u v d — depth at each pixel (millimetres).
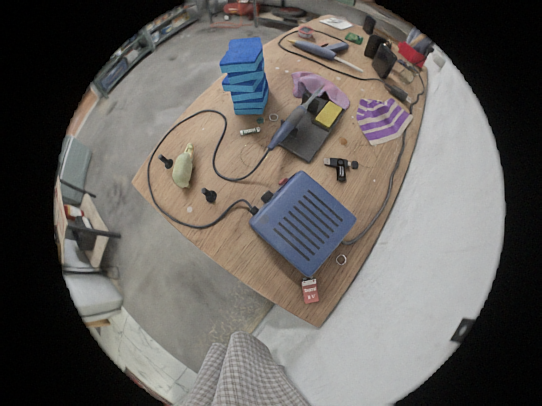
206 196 367
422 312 144
